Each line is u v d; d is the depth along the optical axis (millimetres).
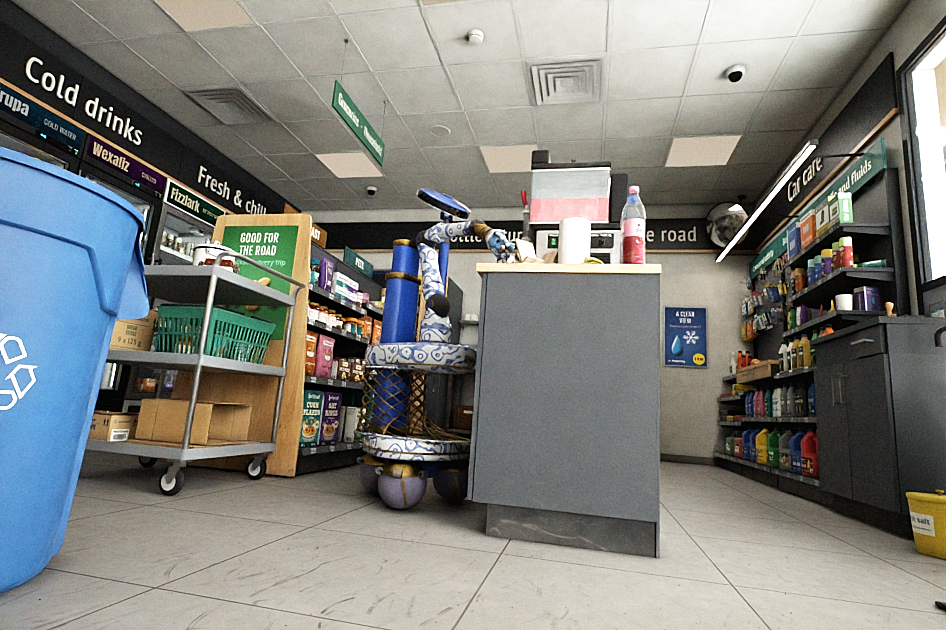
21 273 951
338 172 5919
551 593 1171
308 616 951
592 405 1671
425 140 5077
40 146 3152
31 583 1009
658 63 3750
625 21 3379
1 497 933
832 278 3254
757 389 4388
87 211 1045
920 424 2170
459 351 2144
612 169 5376
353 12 3475
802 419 3345
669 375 5750
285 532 1526
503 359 1764
